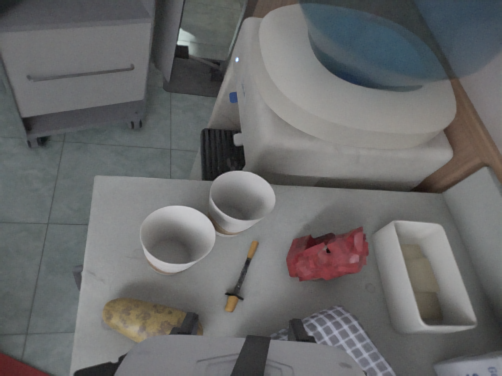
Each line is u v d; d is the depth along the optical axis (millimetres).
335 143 545
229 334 434
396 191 614
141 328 385
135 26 1169
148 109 1748
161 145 1656
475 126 600
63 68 1200
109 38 1170
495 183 545
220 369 155
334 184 643
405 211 595
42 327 1178
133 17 1147
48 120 1455
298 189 569
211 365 160
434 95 559
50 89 1254
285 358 169
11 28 1015
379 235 529
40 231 1335
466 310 469
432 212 607
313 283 492
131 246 462
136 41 1222
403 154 574
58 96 1295
